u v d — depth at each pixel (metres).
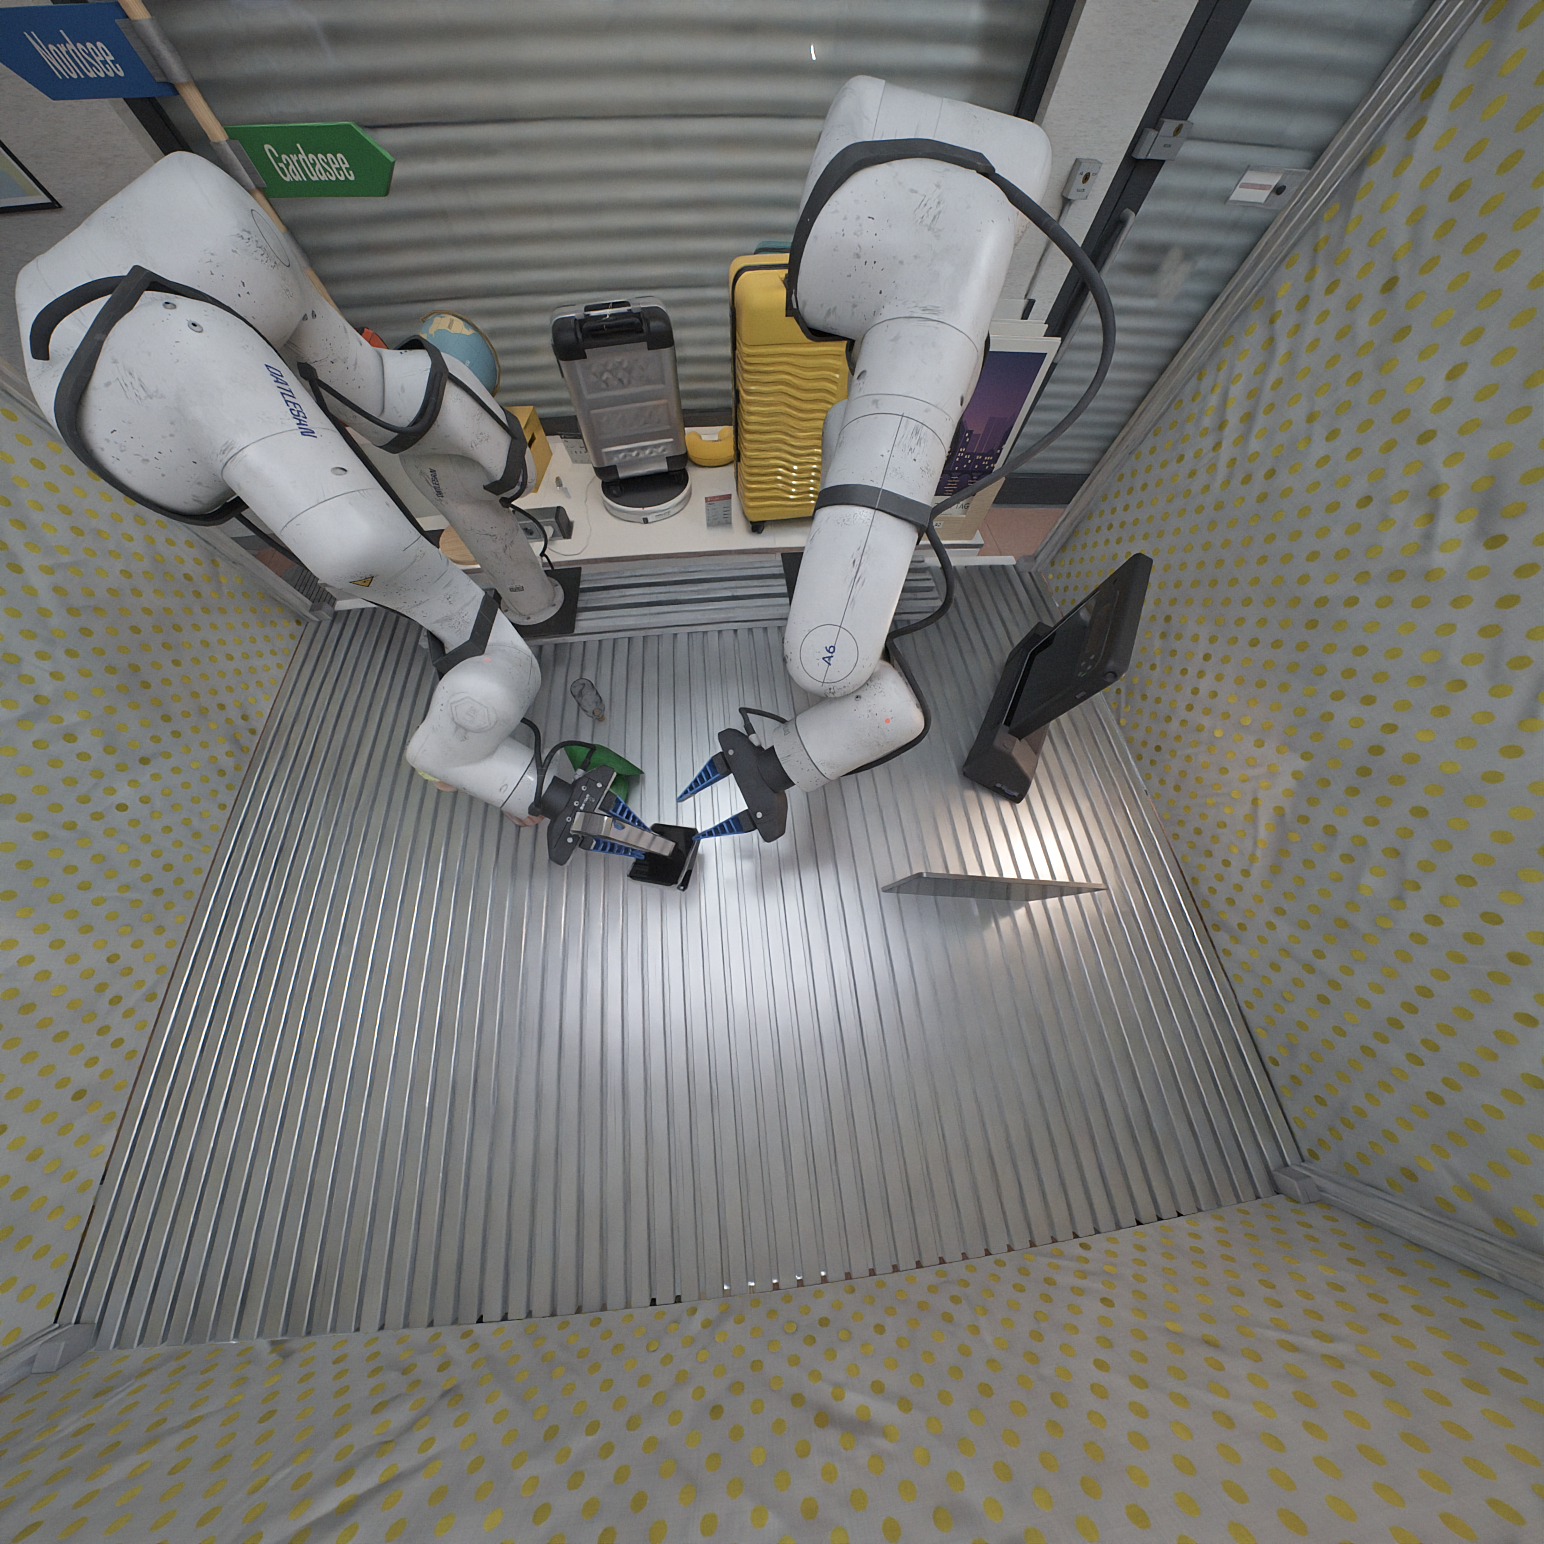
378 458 1.440
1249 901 0.569
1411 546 0.393
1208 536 0.578
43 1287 0.424
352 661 0.793
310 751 0.718
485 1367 0.392
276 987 0.577
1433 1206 0.405
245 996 0.566
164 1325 0.431
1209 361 0.546
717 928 0.622
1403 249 0.371
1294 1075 0.524
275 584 0.744
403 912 0.617
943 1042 0.578
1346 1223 0.441
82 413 0.214
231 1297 0.443
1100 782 0.724
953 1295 0.431
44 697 0.473
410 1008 0.568
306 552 0.277
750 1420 0.330
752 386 1.137
